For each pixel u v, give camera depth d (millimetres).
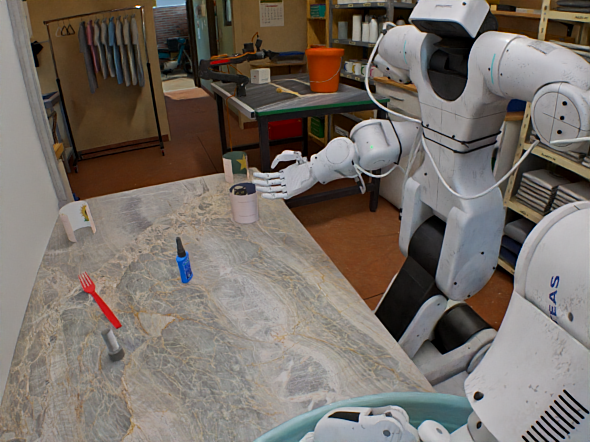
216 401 531
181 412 512
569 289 125
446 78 589
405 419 166
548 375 114
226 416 508
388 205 2649
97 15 3203
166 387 550
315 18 3169
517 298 156
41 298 728
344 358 600
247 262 844
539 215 1581
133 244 917
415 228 828
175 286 772
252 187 1029
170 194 1170
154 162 3558
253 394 543
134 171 3371
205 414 510
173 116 5239
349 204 2674
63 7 3020
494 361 149
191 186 1219
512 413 120
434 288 790
